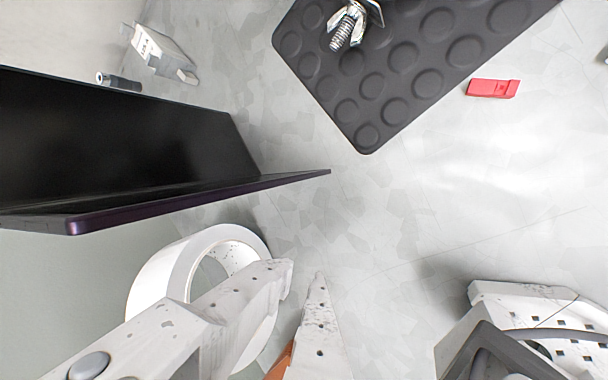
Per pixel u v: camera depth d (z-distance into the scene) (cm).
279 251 22.2
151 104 15.5
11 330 18.6
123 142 12.7
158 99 16.1
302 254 21.1
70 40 24.6
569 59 12.1
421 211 16.3
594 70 11.8
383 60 15.6
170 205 6.3
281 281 9.8
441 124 15.0
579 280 13.2
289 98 19.4
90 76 28.5
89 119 11.9
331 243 19.7
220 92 22.5
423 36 14.5
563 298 12.5
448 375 9.4
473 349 8.9
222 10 21.1
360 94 16.6
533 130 13.1
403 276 17.5
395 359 18.7
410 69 15.0
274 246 22.4
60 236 24.2
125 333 5.2
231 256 22.2
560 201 13.1
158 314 5.8
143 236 30.1
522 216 13.9
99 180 10.9
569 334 10.2
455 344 12.2
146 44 21.2
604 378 12.2
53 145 10.1
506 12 12.7
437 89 14.5
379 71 15.8
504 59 13.2
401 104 15.5
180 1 23.1
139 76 27.5
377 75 15.9
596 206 12.5
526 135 13.3
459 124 14.6
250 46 20.4
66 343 20.1
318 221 19.9
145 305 14.6
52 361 19.1
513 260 14.4
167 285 14.0
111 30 26.0
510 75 13.2
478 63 13.5
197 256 16.3
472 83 13.4
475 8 13.2
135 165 12.6
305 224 20.5
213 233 18.0
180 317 5.8
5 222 6.3
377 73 15.9
